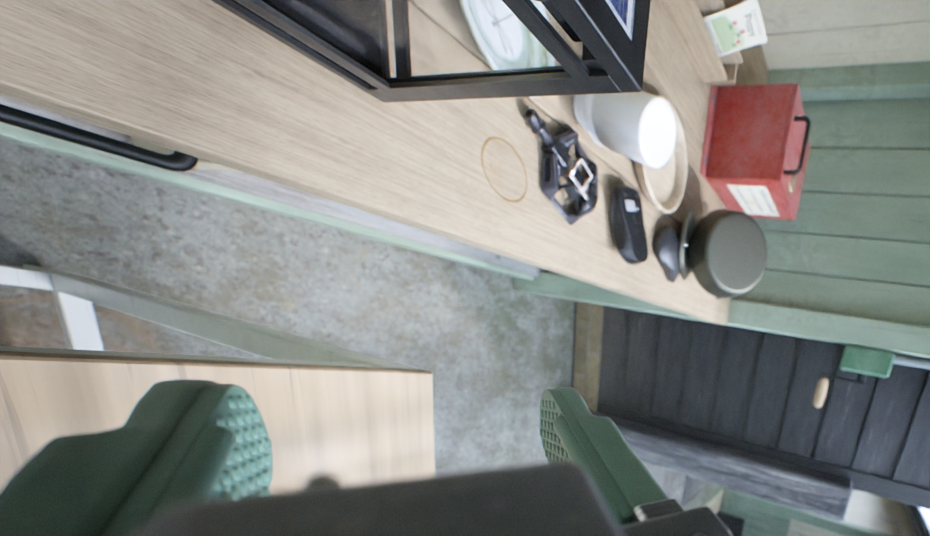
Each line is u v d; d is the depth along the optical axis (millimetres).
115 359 177
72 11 162
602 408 1650
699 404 1491
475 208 338
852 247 921
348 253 862
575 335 1617
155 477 57
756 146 664
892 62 776
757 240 686
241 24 201
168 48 184
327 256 830
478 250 1023
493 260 1070
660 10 489
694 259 684
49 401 163
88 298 469
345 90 244
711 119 673
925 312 900
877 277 917
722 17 516
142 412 66
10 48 153
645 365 1537
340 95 242
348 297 882
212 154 205
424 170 295
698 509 76
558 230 430
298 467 247
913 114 817
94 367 171
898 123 830
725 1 586
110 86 174
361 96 251
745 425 1449
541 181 393
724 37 547
